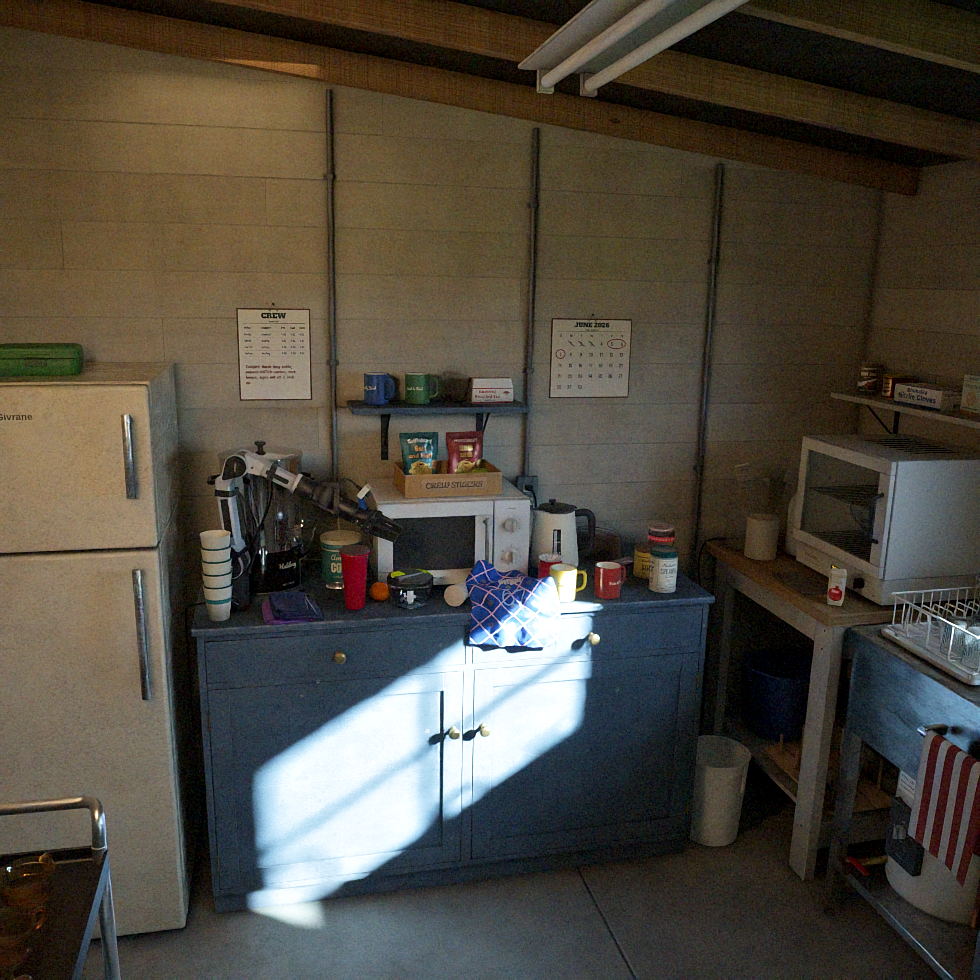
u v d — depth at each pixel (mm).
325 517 3010
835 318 3285
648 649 2722
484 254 2938
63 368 2300
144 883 2430
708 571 3397
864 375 3150
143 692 2252
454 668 2583
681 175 3034
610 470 3212
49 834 2338
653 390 3182
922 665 2237
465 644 2578
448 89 2620
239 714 2472
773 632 3526
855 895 2750
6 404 2085
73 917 1384
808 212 3168
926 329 3024
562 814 2788
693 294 3137
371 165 2796
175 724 2468
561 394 3104
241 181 2719
